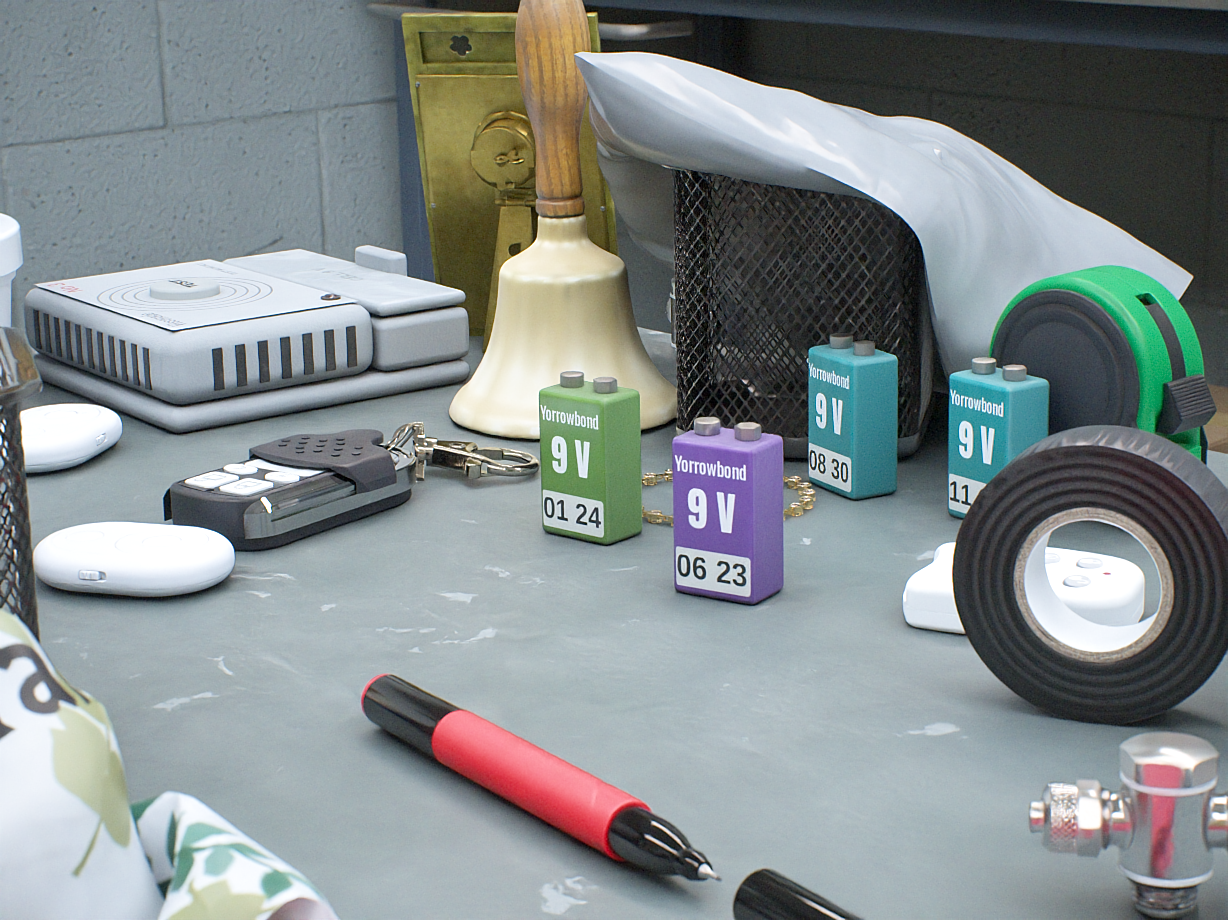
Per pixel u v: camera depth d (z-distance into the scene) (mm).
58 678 433
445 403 940
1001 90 3246
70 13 3016
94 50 3044
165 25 3101
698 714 625
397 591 724
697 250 888
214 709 636
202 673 662
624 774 588
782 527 710
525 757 563
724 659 663
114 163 3090
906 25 2572
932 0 2540
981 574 614
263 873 409
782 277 913
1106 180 3146
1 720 419
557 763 558
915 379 842
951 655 662
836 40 3447
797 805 568
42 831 408
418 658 669
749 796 574
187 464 864
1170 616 599
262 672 661
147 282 985
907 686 640
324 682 653
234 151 3195
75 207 3067
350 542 772
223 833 422
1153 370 748
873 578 726
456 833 558
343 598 719
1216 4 2233
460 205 1022
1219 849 540
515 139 988
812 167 786
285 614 707
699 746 604
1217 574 591
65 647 684
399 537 776
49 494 832
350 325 934
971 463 770
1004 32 2478
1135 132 3100
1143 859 502
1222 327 3055
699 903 521
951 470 778
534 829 559
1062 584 672
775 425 846
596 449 755
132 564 718
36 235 3040
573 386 764
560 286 885
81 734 426
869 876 531
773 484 703
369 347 942
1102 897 519
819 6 2658
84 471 859
